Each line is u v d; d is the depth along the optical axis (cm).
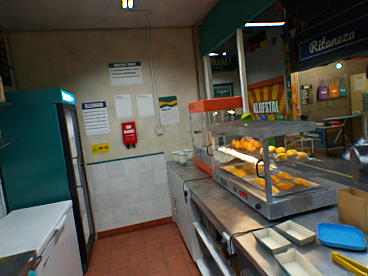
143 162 314.8
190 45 321.4
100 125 298.7
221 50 901.1
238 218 133.6
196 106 239.0
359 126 689.7
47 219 181.2
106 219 307.4
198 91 328.1
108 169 304.2
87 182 289.2
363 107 646.7
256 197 136.2
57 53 282.2
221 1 239.3
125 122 303.1
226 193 174.0
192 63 323.6
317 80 672.2
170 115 320.2
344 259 87.7
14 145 216.4
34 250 128.0
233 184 166.2
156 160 318.9
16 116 215.4
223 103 221.7
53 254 161.1
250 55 835.4
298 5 589.2
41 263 141.1
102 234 307.0
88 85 292.7
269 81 747.7
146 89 310.4
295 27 608.7
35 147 220.8
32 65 276.5
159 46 311.3
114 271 238.3
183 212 243.3
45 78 280.6
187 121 326.8
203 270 207.6
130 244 285.4
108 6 236.9
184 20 296.4
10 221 185.7
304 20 572.5
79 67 289.0
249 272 102.2
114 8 242.6
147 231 312.5
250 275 100.4
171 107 319.9
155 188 320.9
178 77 320.0
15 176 218.1
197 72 323.7
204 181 208.8
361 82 666.6
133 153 311.2
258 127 130.1
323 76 676.4
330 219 121.3
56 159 225.8
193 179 218.6
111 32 295.6
